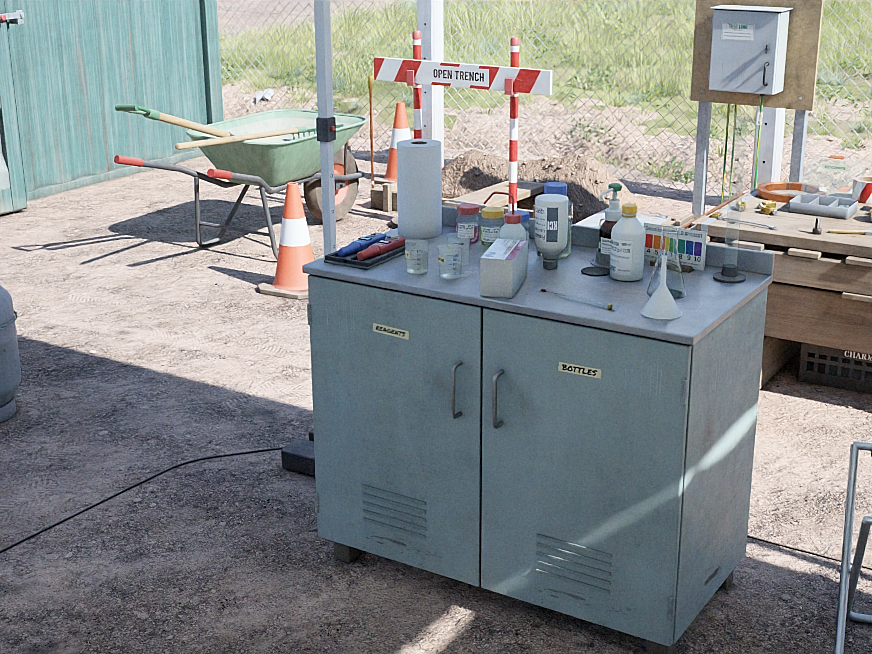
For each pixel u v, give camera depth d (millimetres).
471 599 3041
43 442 3910
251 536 3340
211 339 4787
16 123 6512
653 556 2673
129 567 3191
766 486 3603
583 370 2635
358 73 10700
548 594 2848
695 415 2592
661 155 7608
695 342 2491
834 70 11092
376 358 2920
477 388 2793
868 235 4055
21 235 6225
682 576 2699
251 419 4071
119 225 6400
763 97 5832
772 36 5586
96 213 6636
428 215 3149
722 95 5931
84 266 5714
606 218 2913
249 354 4632
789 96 5768
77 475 3690
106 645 2864
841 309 4063
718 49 5730
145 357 4610
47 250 5967
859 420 4041
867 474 3673
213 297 5276
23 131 6815
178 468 3731
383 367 2917
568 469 2725
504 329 2711
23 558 3236
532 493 2793
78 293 5334
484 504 2873
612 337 2578
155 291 5358
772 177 6499
